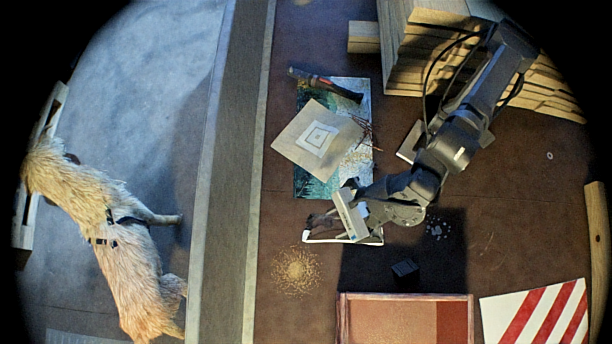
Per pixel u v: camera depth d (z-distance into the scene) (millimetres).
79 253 1421
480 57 569
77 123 1541
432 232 752
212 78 500
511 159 784
